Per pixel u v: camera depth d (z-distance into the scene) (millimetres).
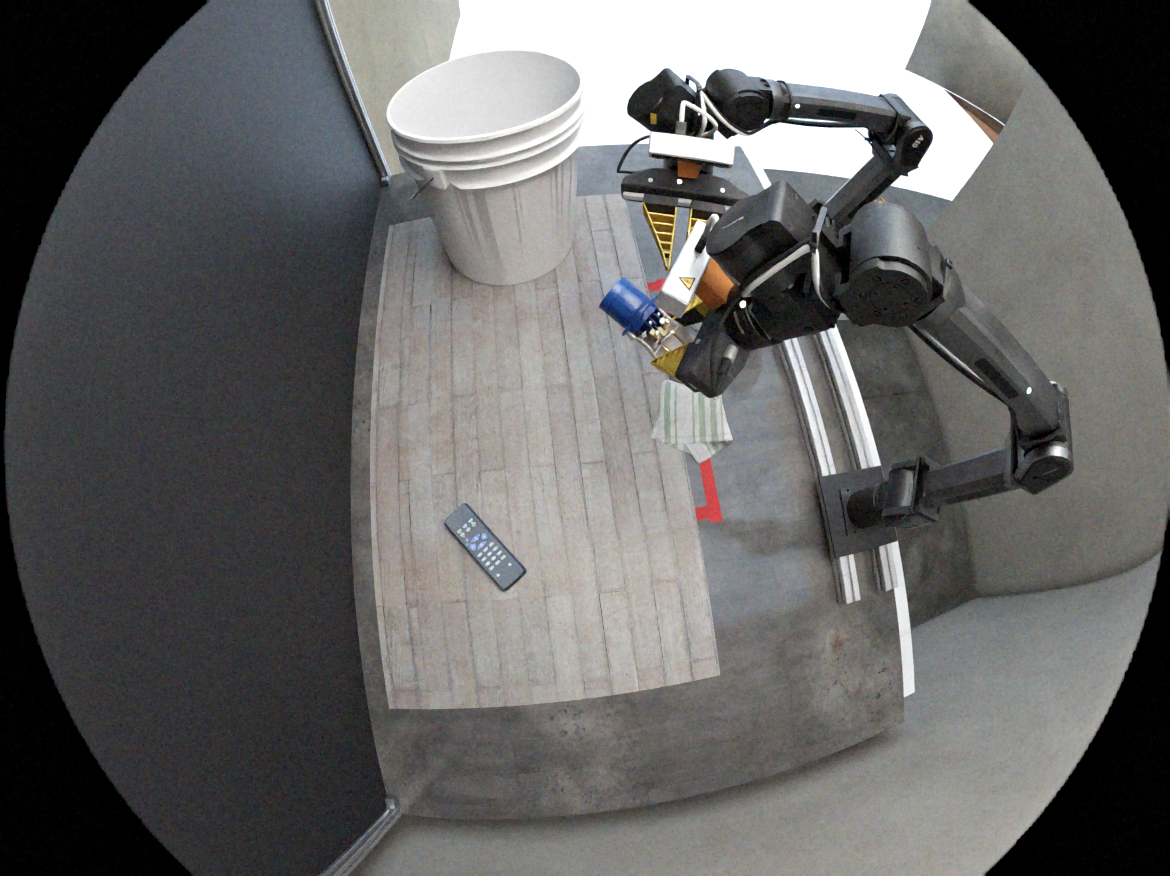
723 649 640
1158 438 326
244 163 388
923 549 1370
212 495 362
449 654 632
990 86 2339
